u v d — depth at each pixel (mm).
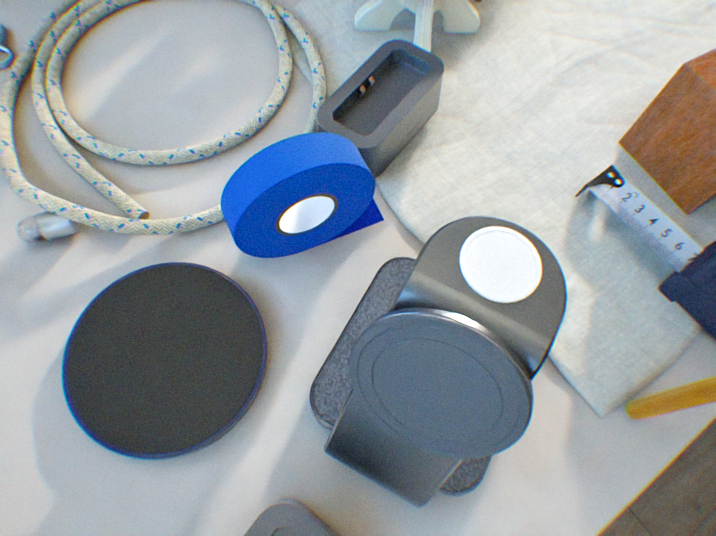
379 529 223
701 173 282
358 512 225
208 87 325
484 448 159
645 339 266
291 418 241
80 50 333
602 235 293
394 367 158
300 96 326
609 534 976
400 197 295
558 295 156
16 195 284
